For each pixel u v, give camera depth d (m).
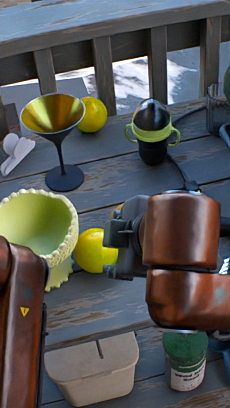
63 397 1.468
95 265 0.952
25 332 0.668
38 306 0.690
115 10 1.148
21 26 1.134
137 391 1.466
